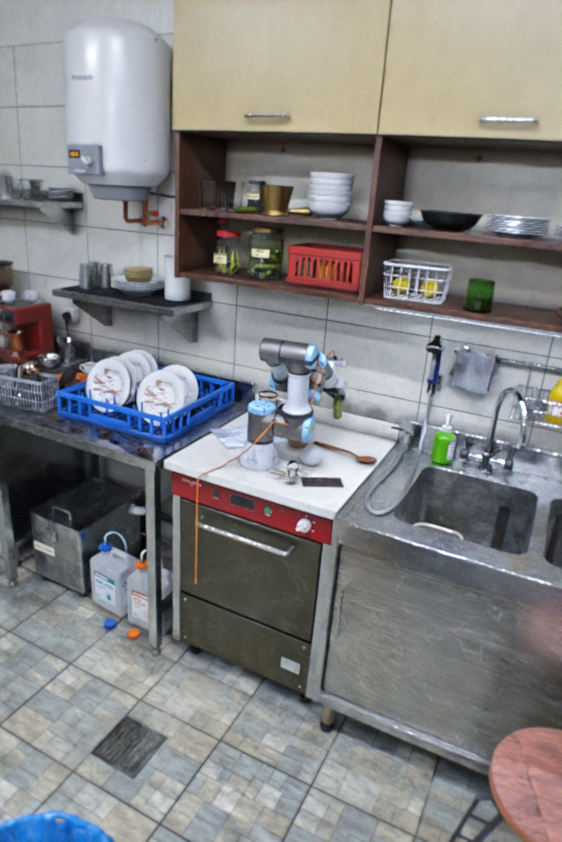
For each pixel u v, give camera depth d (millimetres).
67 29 2425
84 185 2621
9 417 2243
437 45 1552
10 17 2536
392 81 1629
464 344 2077
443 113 1595
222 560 2035
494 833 1719
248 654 2120
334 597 1843
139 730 1986
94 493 2756
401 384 2227
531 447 2046
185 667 2267
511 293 1953
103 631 2419
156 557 2142
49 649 2304
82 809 1714
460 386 2069
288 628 1990
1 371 2560
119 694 2124
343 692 1933
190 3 1821
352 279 1939
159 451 2042
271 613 2005
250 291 2401
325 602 1817
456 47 1533
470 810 1493
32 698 2078
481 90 1537
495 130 1551
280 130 1814
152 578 2175
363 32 1624
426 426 2133
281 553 1844
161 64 2066
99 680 2177
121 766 1856
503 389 2062
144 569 2420
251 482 1871
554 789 1310
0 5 2541
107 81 1986
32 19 2488
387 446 2206
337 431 2314
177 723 2024
